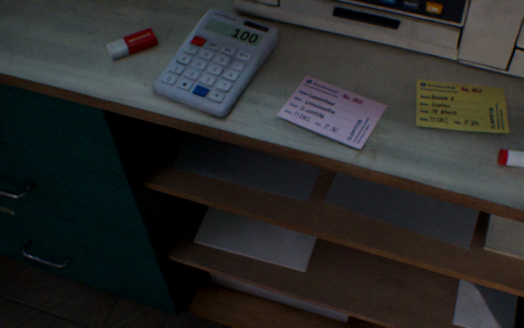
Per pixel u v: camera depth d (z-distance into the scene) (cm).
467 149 74.3
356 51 83.0
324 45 83.7
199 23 84.0
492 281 90.6
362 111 77.5
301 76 80.9
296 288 116.4
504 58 77.7
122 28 86.7
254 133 76.4
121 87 80.9
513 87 79.1
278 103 78.7
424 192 73.2
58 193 110.6
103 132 89.7
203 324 147.6
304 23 84.0
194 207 126.1
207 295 141.9
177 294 134.2
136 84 81.1
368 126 76.2
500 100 77.9
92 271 135.6
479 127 75.6
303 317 138.5
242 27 83.2
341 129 76.0
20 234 133.2
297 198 98.9
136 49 83.6
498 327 110.7
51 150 99.1
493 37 75.8
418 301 114.3
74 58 84.0
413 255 93.2
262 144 76.4
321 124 76.5
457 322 111.5
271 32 82.5
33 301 151.7
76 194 108.4
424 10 76.0
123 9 88.7
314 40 84.3
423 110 77.3
